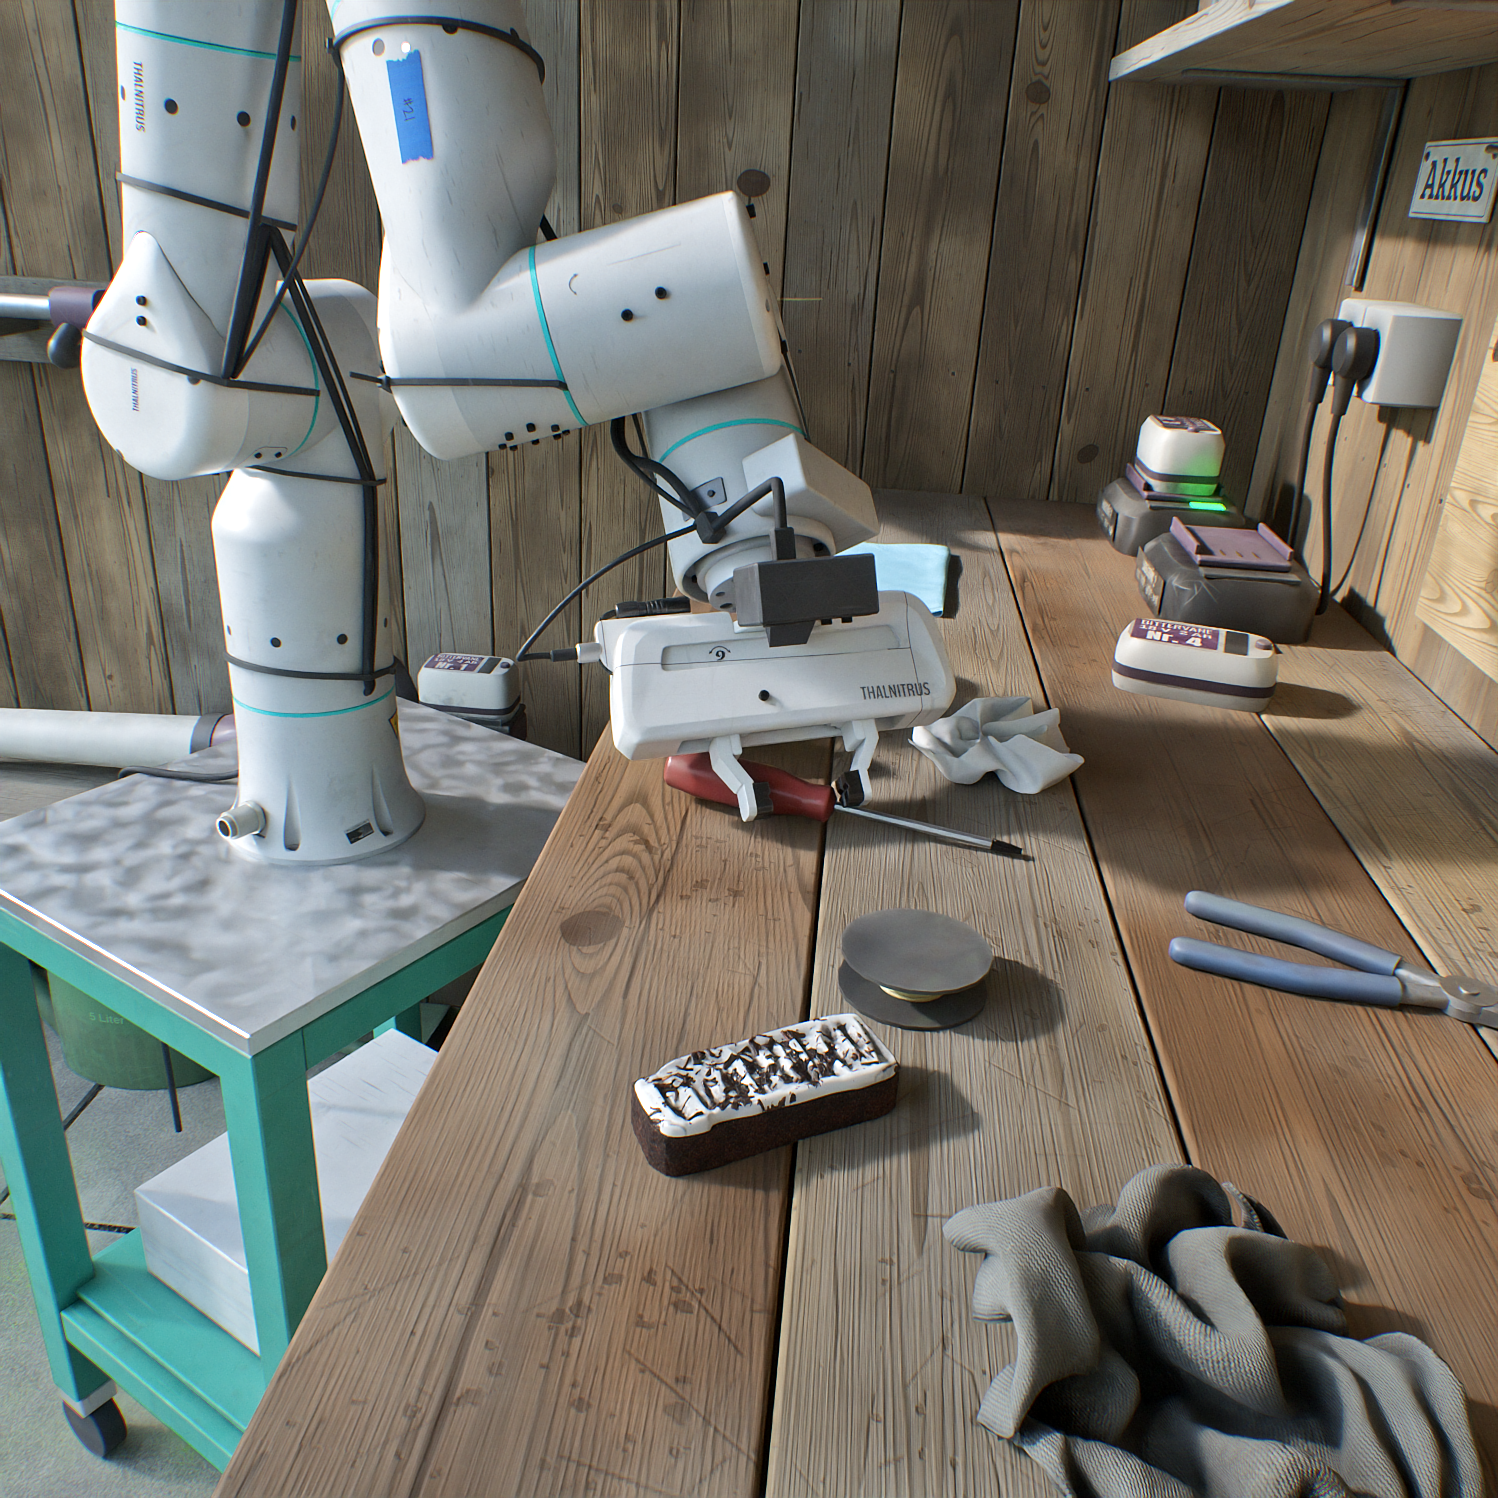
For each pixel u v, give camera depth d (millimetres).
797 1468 375
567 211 1493
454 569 1685
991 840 722
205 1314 1172
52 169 1531
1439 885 718
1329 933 641
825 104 1421
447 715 1294
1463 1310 441
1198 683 946
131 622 1763
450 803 1119
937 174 1439
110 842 1027
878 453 1570
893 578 1199
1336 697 982
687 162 1459
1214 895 671
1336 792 824
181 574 1726
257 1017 831
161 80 747
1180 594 1095
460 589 1695
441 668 1554
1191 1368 386
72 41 1472
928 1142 505
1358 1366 390
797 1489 369
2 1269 1480
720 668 727
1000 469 1563
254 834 1018
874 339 1518
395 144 681
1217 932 660
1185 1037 576
